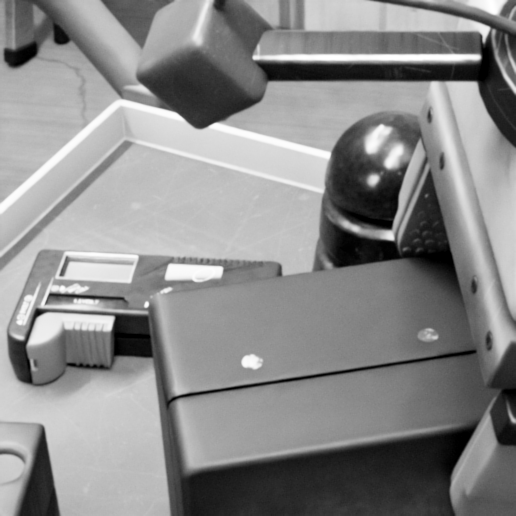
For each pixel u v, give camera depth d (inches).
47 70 99.47
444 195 14.93
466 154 14.32
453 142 14.74
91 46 28.35
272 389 15.53
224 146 27.89
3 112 95.22
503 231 13.22
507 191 13.17
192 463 14.69
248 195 27.24
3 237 26.02
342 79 13.17
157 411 22.60
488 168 13.66
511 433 13.58
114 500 21.12
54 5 28.09
